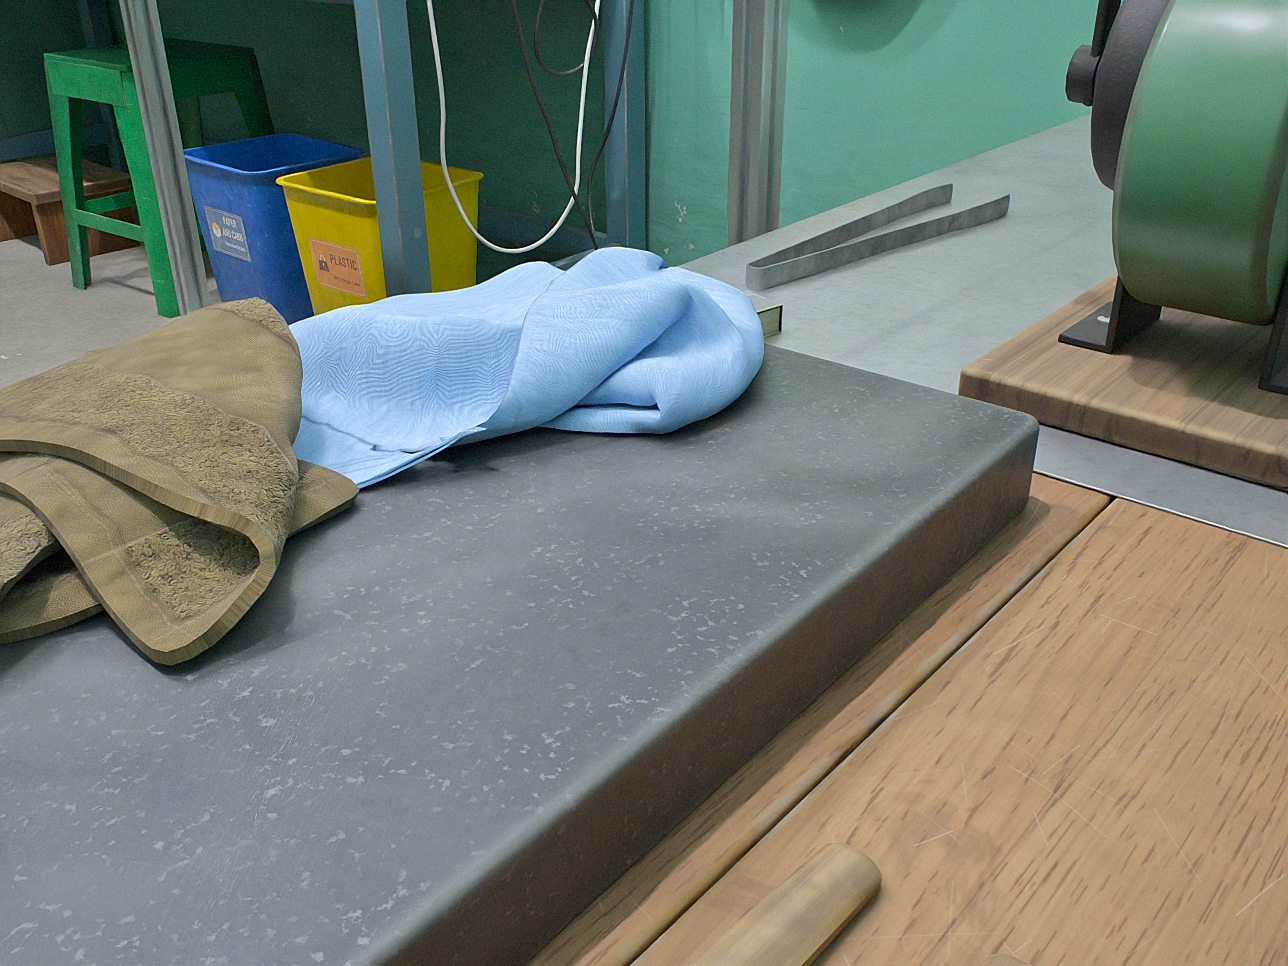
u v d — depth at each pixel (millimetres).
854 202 822
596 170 2074
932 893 273
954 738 321
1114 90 467
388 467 378
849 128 1727
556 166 2133
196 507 310
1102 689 340
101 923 222
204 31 2693
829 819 294
